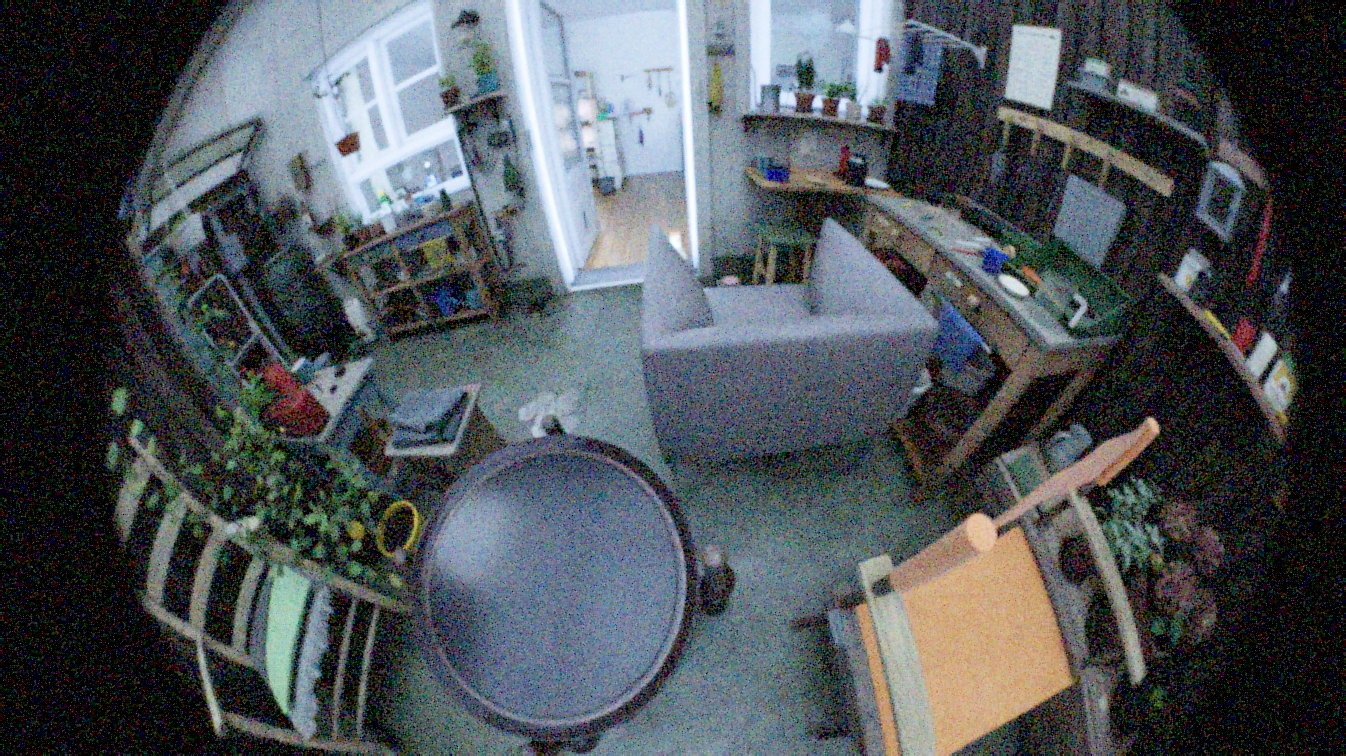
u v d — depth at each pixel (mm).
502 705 313
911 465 1182
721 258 2129
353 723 379
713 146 1620
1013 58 560
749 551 1013
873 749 295
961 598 522
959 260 749
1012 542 540
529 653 382
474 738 520
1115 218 433
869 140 1590
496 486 595
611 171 4067
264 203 937
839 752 531
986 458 1153
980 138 938
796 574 946
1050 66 430
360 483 680
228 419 436
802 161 1700
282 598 330
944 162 1220
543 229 1842
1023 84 587
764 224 1793
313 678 268
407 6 654
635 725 632
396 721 468
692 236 2156
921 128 1279
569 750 328
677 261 930
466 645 373
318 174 1108
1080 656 260
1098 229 513
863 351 672
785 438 872
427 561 466
